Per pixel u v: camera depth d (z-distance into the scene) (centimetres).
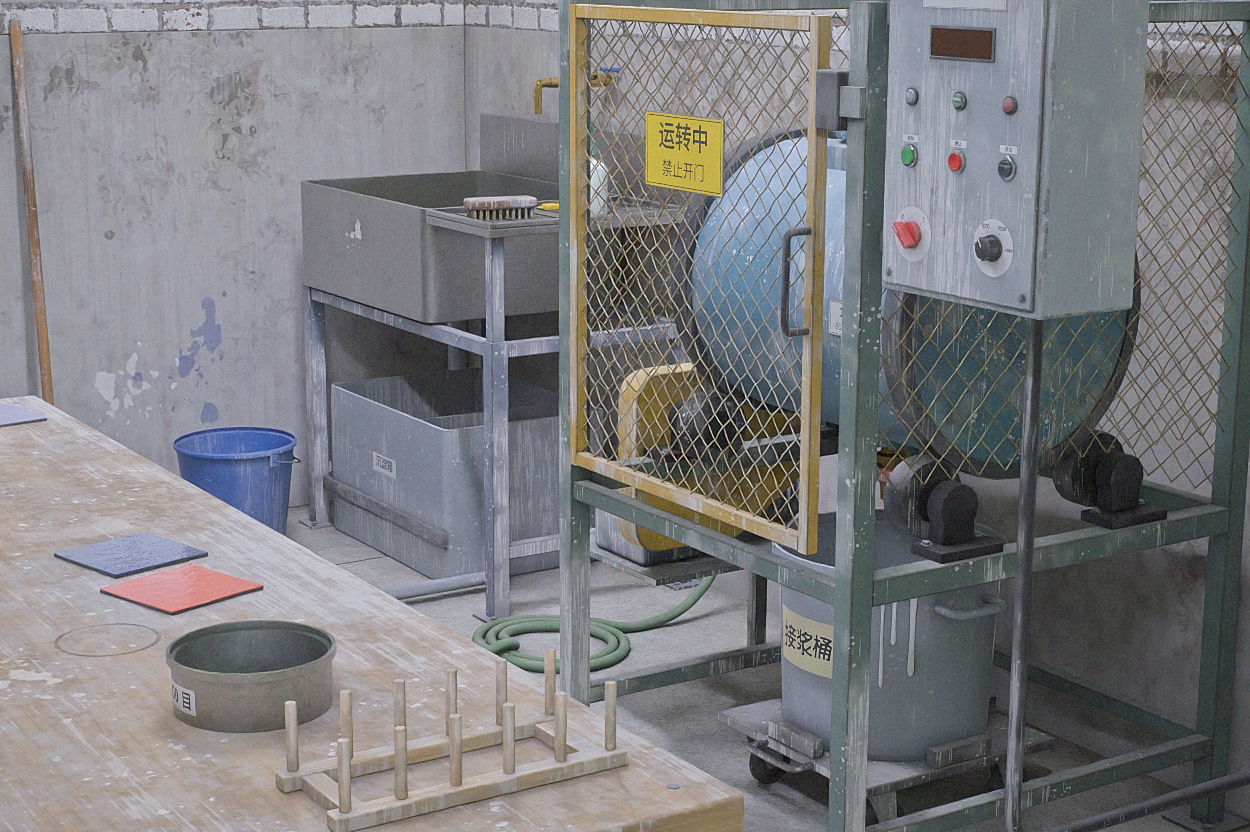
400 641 170.0
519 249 463.5
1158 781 362.2
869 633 294.0
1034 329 270.6
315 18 515.7
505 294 463.7
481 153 529.9
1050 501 377.5
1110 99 253.4
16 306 488.0
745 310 305.1
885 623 330.3
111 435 506.4
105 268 498.0
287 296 524.8
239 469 484.0
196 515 207.3
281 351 526.7
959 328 306.1
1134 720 354.2
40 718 152.7
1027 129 250.9
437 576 472.8
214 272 513.1
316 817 135.6
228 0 502.7
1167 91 343.7
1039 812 348.9
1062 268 254.1
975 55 256.7
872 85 276.5
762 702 362.6
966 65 258.6
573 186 339.1
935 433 296.5
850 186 281.0
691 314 346.4
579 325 343.5
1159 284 349.8
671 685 408.3
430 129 538.0
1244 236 322.3
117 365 504.0
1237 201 321.8
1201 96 313.1
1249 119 318.9
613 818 135.6
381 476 491.4
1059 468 326.4
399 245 461.2
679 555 380.7
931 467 308.0
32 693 157.8
